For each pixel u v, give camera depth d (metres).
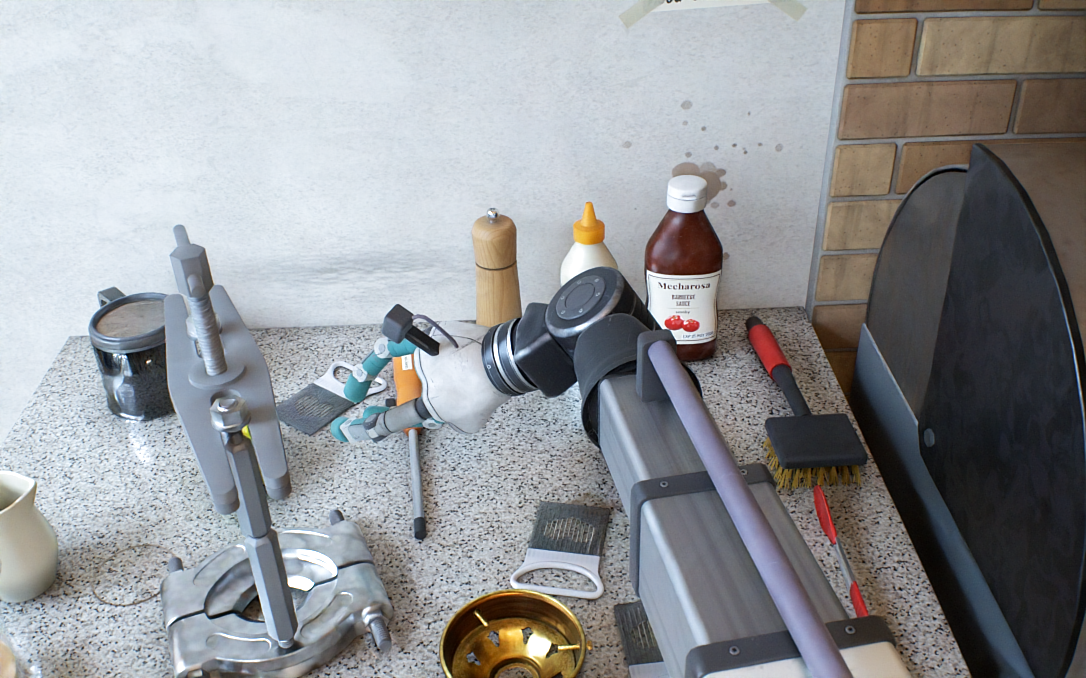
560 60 1.060
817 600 0.499
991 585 0.801
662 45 1.054
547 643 0.799
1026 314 0.727
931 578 0.958
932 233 0.929
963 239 0.830
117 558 0.917
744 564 0.520
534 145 1.111
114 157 1.109
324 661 0.810
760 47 1.058
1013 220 0.741
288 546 0.882
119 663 0.818
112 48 1.043
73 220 1.149
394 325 0.771
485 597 0.806
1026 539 0.739
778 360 1.076
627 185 1.139
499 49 1.053
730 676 0.454
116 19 1.027
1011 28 1.021
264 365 0.729
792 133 1.110
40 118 1.082
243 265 1.185
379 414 0.841
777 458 0.981
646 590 0.579
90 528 0.950
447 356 0.808
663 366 0.606
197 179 1.125
